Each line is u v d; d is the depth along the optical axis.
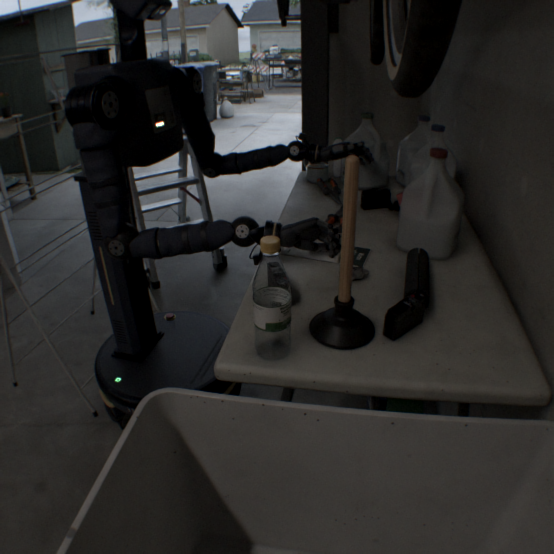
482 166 1.209
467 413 0.836
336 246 1.011
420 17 0.329
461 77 1.434
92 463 1.435
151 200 3.769
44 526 1.206
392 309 0.781
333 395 1.709
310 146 1.411
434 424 0.456
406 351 0.771
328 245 1.063
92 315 2.241
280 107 8.478
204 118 1.357
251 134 6.100
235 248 2.868
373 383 0.713
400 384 0.706
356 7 2.191
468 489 0.496
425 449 0.475
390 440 0.478
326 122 1.841
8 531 1.176
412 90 0.464
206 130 1.384
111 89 0.886
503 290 0.938
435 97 1.961
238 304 2.294
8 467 1.395
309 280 0.998
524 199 0.880
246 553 0.625
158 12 0.982
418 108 2.425
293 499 0.560
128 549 0.436
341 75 2.418
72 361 1.919
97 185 0.947
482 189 1.210
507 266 0.982
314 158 1.422
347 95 2.473
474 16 1.208
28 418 1.608
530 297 0.830
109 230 1.001
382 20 1.138
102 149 0.917
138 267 1.433
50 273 2.669
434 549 0.568
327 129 1.903
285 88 12.143
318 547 0.609
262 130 6.342
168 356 1.532
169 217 3.393
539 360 0.759
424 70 0.400
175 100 1.176
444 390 0.692
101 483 0.394
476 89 1.247
